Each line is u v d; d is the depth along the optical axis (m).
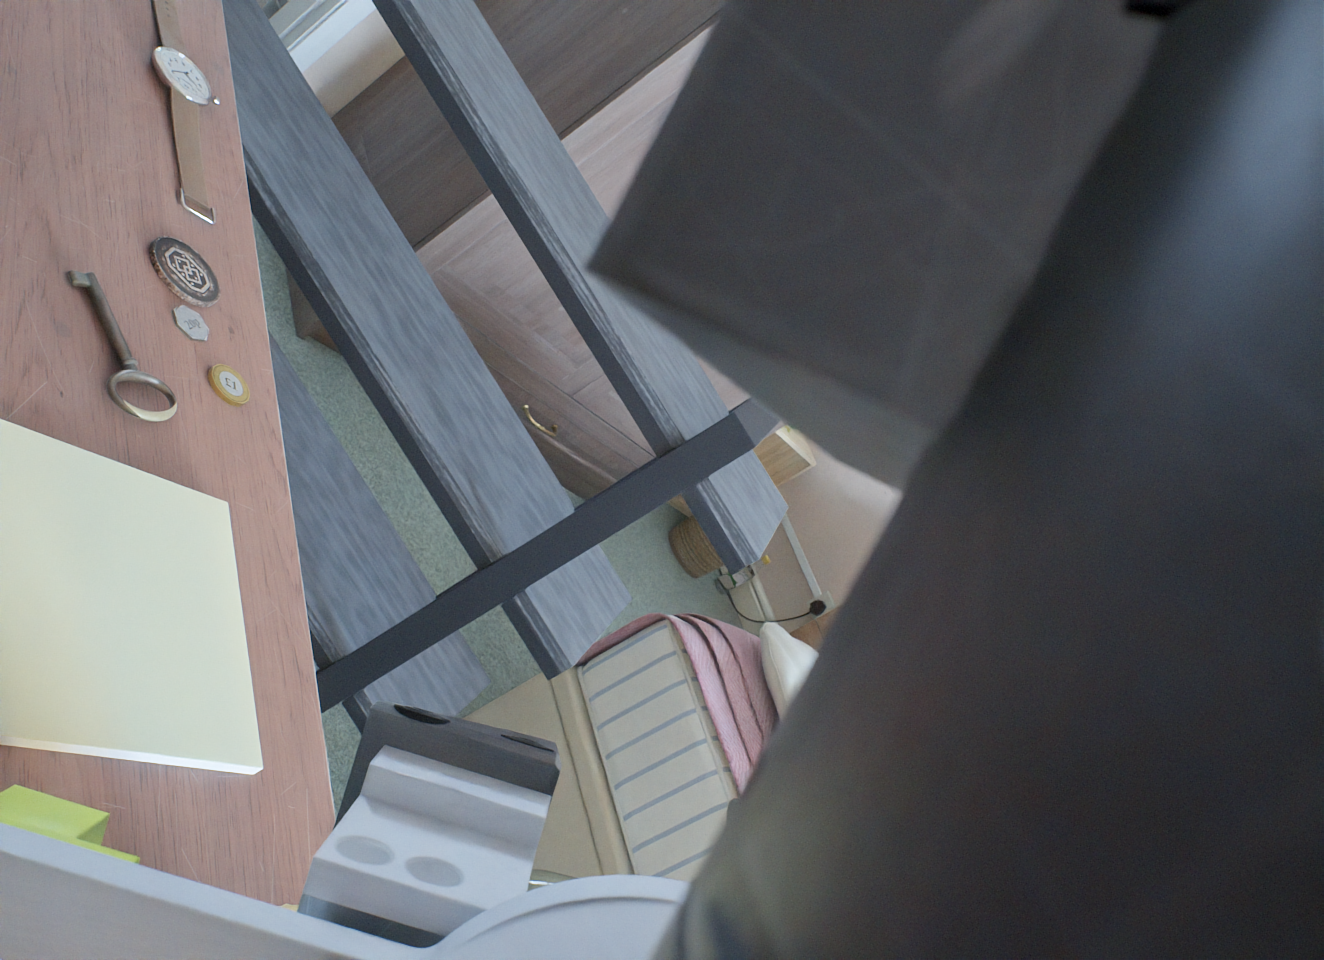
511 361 2.560
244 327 0.574
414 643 1.384
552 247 1.249
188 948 0.102
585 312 1.254
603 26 2.141
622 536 3.334
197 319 0.539
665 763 1.637
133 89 0.604
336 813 1.680
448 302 2.344
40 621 0.366
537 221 1.248
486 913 0.107
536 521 1.471
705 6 2.005
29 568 0.373
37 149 0.505
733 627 1.894
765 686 1.831
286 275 2.419
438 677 1.582
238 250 0.610
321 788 0.445
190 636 0.420
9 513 0.378
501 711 1.822
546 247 1.251
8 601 0.359
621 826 1.644
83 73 0.571
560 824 1.686
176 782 0.386
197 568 0.442
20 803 0.126
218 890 0.107
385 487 2.305
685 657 1.699
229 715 0.415
